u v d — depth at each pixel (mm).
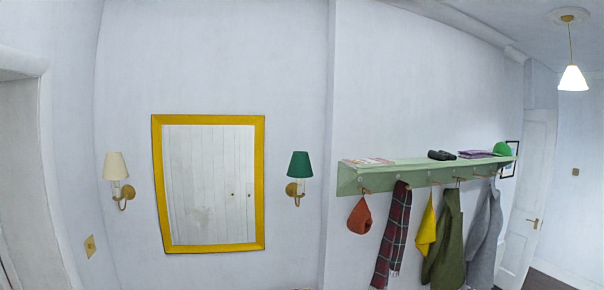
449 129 1520
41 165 554
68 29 643
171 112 1075
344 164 1196
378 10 1256
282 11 1189
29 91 508
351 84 1250
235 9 1112
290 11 1202
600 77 1628
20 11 364
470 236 1710
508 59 1879
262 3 1151
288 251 1349
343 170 1207
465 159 1420
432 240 1406
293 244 1354
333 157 1261
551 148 1777
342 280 1377
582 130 1922
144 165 1054
